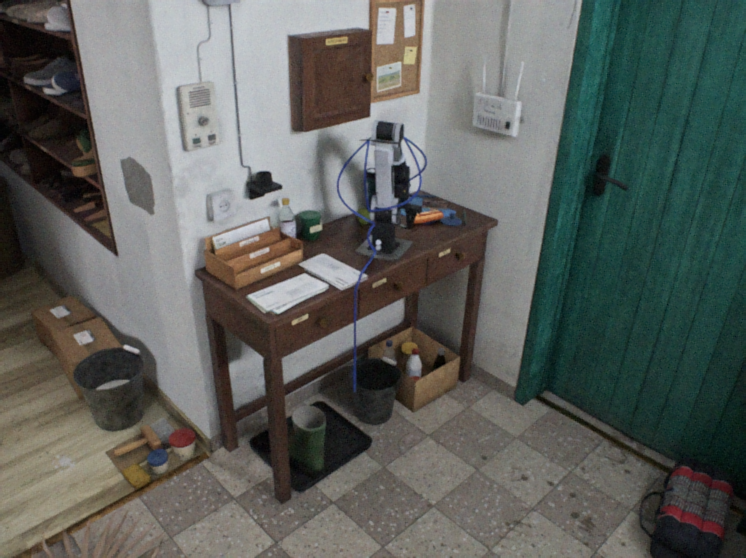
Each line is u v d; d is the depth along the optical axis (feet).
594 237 7.679
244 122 6.430
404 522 7.049
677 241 6.916
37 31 9.246
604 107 7.019
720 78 6.026
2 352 9.612
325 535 6.873
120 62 6.117
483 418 8.584
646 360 7.709
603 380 8.291
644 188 6.995
